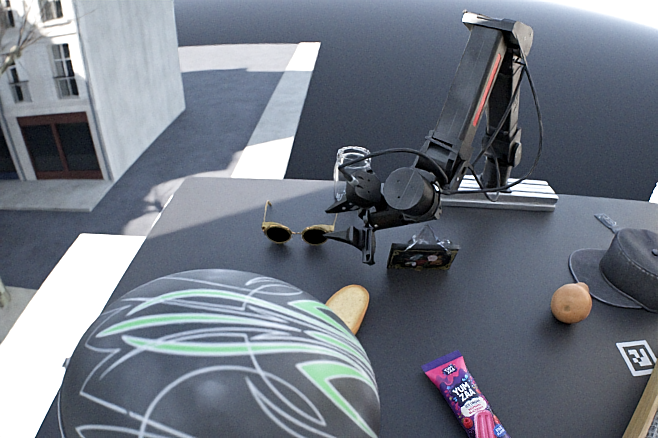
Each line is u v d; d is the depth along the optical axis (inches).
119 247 82.69
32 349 58.32
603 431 17.22
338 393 10.78
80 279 73.66
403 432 18.03
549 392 19.55
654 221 34.28
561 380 20.14
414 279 27.17
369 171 27.77
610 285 26.24
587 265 28.28
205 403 9.00
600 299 25.20
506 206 34.72
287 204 34.44
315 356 11.01
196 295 11.19
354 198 22.97
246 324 10.71
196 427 8.72
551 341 22.53
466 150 23.50
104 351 9.76
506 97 26.91
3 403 48.92
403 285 26.67
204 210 33.36
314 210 33.79
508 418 18.42
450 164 23.61
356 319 23.10
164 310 10.55
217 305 10.96
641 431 14.19
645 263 24.11
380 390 20.04
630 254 25.19
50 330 62.25
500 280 27.16
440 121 23.57
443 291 26.24
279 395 9.72
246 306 11.26
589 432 17.28
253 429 9.09
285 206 34.17
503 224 32.92
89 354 9.94
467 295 25.93
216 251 28.99
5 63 254.83
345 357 11.87
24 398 50.43
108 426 8.73
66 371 10.60
